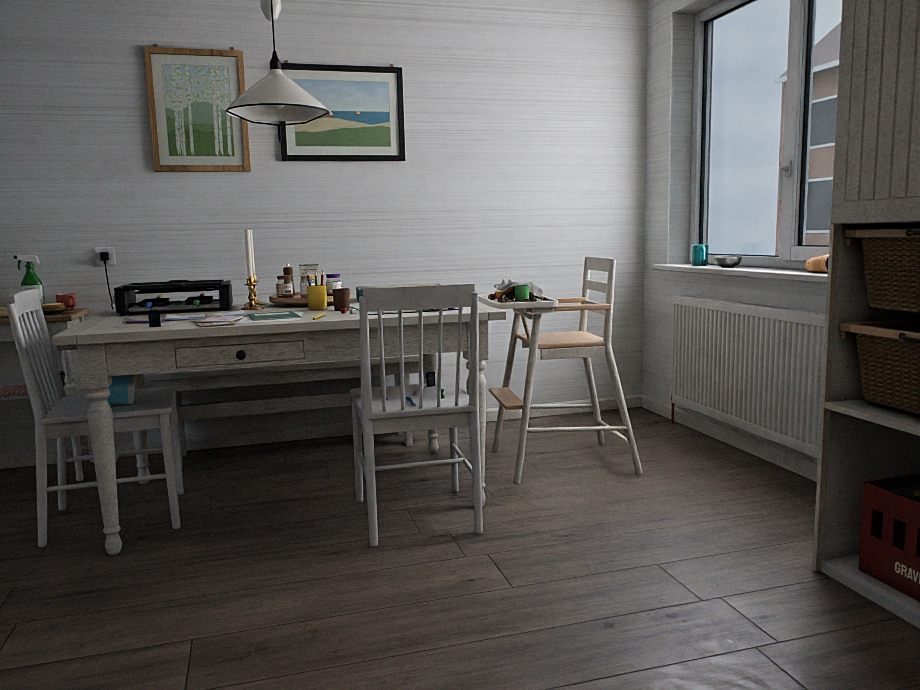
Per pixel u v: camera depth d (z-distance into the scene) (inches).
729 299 138.01
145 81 134.42
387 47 145.19
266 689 67.62
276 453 141.72
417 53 146.93
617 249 164.94
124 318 107.43
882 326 82.94
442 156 151.23
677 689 66.08
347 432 153.44
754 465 127.38
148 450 117.58
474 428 100.03
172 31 134.46
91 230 135.47
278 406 141.44
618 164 162.10
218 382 133.39
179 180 138.33
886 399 78.99
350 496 117.25
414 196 150.82
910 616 75.90
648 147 162.14
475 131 152.36
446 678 68.60
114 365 94.06
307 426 151.20
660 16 154.14
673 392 152.71
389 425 97.91
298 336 99.87
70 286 135.83
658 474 123.99
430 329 104.78
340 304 111.19
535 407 138.26
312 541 100.28
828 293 82.73
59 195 133.24
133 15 132.39
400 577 89.07
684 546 95.71
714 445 139.64
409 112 148.15
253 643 75.37
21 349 96.58
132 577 90.89
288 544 99.50
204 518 109.56
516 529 102.56
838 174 80.20
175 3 133.95
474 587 86.08
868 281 79.95
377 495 117.39
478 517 100.99
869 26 75.04
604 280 165.15
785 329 119.00
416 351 104.68
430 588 86.11
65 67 130.64
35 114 130.41
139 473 125.32
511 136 154.60
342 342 101.62
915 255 73.75
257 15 137.96
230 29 137.05
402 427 98.35
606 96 159.09
